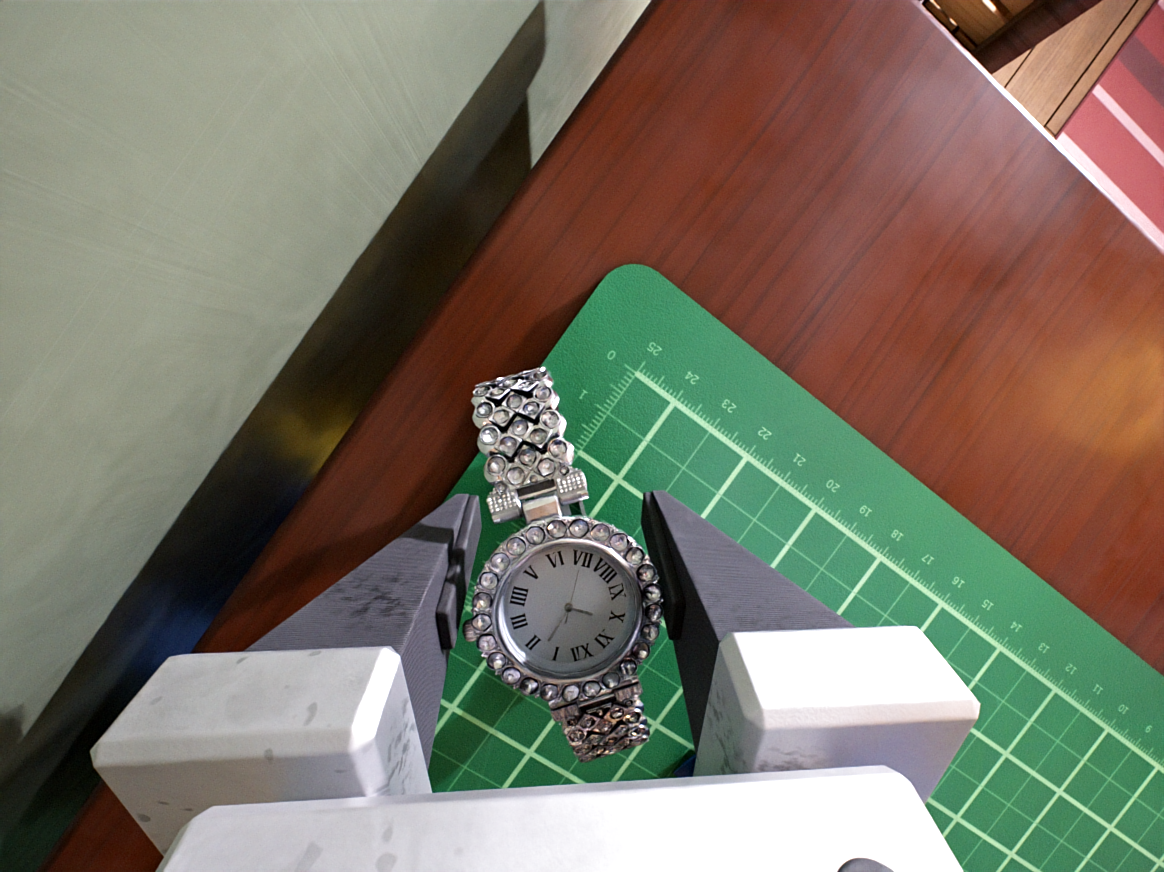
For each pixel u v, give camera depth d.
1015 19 0.716
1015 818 0.155
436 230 0.160
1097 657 0.152
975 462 0.143
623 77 0.121
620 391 0.127
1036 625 0.148
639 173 0.124
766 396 0.131
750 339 0.132
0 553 0.083
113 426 0.087
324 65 0.078
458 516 0.092
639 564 0.082
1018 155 0.134
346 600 0.068
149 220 0.068
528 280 0.124
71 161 0.055
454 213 0.165
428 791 0.066
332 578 0.126
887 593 0.142
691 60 0.122
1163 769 0.159
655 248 0.126
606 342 0.125
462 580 0.085
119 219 0.064
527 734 0.134
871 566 0.140
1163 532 0.152
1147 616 0.155
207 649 0.125
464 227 0.182
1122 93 1.077
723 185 0.126
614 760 0.138
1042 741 0.153
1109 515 0.150
